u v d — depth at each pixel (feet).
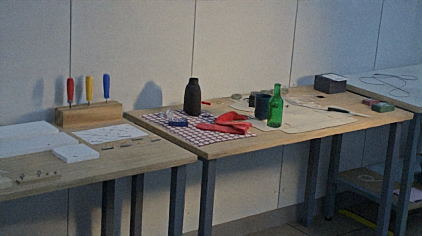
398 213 13.831
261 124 11.854
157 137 11.054
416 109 13.079
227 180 13.819
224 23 12.847
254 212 14.423
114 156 10.265
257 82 13.611
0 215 11.423
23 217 11.649
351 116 12.547
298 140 11.530
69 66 11.415
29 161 9.927
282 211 14.830
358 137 15.545
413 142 13.396
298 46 13.945
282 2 13.452
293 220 15.075
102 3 11.454
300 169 14.828
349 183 14.670
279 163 14.460
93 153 10.148
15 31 10.802
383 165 15.648
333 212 15.192
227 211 14.020
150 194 12.906
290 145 14.500
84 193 12.152
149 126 11.586
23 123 11.070
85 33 11.423
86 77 11.284
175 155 10.435
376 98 13.686
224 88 13.216
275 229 14.700
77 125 11.266
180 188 10.600
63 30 11.209
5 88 10.938
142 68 12.153
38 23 10.963
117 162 10.074
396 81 14.496
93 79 11.702
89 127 11.272
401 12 15.278
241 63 13.285
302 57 14.075
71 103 11.220
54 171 9.482
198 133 11.313
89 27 11.435
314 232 14.690
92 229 12.422
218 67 13.020
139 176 12.254
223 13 12.780
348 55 14.750
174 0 12.162
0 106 10.967
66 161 9.952
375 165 15.620
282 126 11.826
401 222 13.811
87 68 11.594
